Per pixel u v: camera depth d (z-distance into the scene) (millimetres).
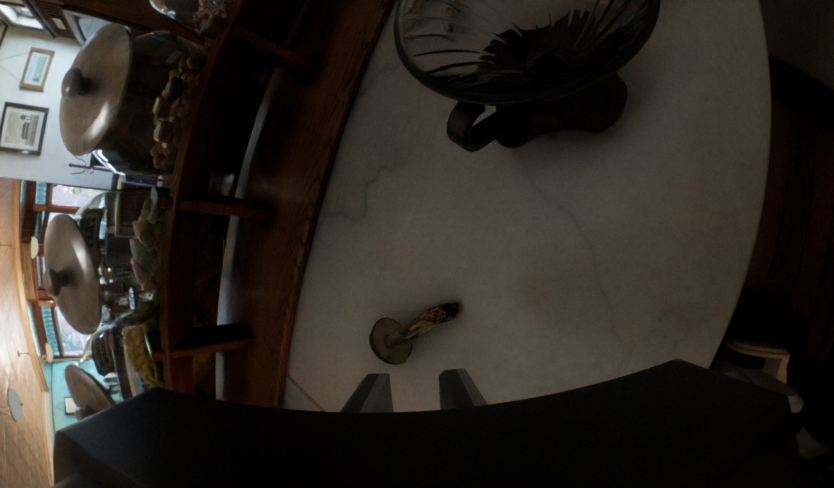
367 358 246
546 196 179
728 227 118
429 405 212
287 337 296
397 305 232
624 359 147
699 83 125
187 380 274
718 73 116
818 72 291
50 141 1729
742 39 101
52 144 1769
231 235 370
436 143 221
